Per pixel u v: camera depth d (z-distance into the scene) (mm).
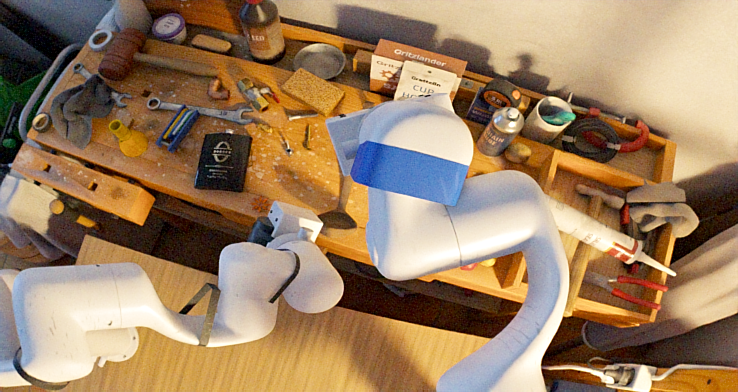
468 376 380
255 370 1013
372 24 1085
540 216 393
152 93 1047
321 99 1026
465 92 1080
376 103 1061
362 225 978
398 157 374
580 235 889
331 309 1066
